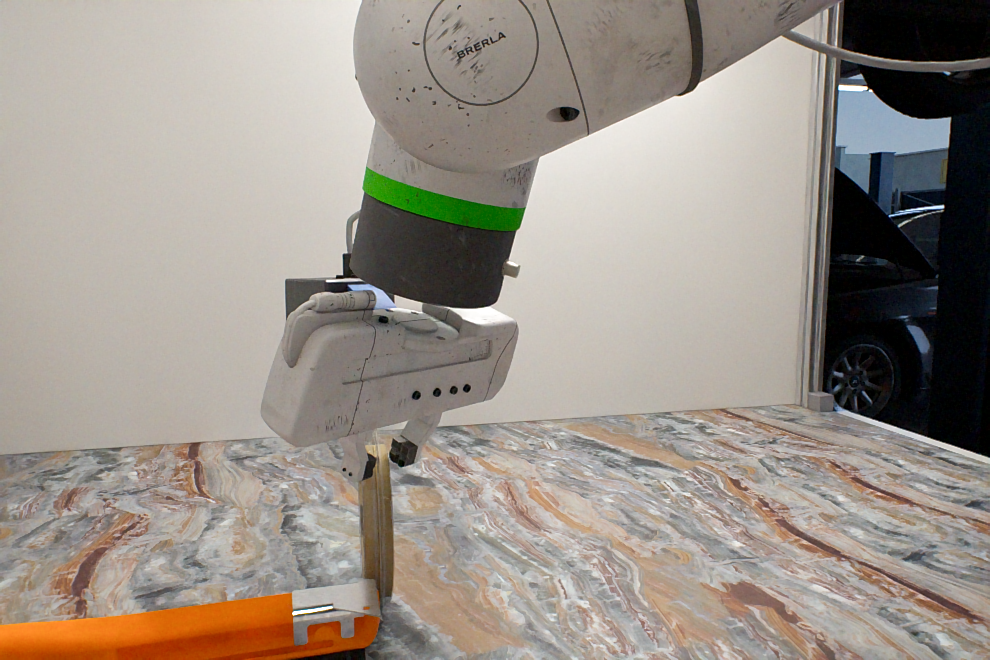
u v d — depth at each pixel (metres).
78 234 0.947
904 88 2.476
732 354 1.202
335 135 1.009
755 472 0.887
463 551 0.666
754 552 0.664
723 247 1.174
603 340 1.143
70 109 0.928
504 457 0.946
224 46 0.962
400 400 0.487
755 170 1.172
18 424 0.956
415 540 0.690
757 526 0.723
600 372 1.148
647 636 0.525
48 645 0.413
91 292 0.959
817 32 1.159
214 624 0.436
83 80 0.928
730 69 1.141
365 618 0.460
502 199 0.434
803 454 0.959
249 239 0.998
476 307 0.458
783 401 1.236
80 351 0.964
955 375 3.664
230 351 1.010
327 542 0.685
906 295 4.383
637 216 1.132
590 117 0.306
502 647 0.511
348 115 1.011
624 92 0.298
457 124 0.288
